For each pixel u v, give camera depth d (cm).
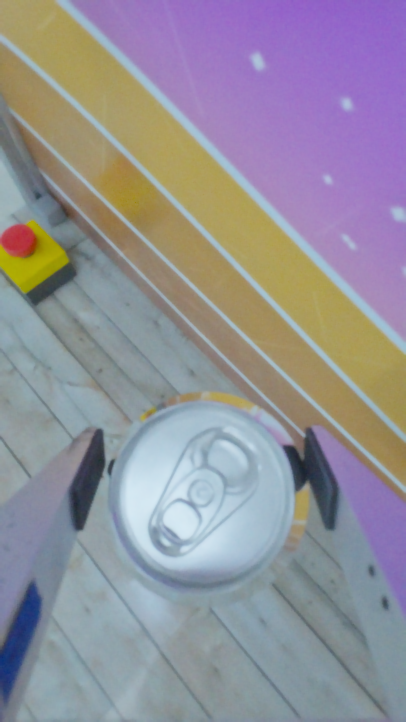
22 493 11.5
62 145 44.4
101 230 54.4
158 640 44.8
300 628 44.9
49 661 44.3
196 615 45.5
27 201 63.3
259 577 13.3
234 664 43.9
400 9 12.8
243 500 13.5
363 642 44.3
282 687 43.1
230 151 23.6
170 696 43.1
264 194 23.8
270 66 17.8
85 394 54.2
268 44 17.2
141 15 21.9
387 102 15.0
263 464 13.7
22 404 54.0
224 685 43.3
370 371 27.5
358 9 13.7
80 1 25.1
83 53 28.8
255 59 18.2
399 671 8.3
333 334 28.0
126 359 55.8
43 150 50.8
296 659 43.9
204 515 13.3
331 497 12.2
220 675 43.6
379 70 14.5
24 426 53.0
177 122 25.7
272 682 43.3
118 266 59.9
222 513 13.4
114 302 58.7
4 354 56.4
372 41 14.1
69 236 62.7
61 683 43.6
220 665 43.9
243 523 13.3
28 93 42.0
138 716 42.5
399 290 20.7
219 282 36.6
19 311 58.6
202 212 30.7
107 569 47.2
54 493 11.5
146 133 29.4
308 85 17.0
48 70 34.9
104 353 56.1
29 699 43.2
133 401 53.8
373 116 15.8
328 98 16.7
